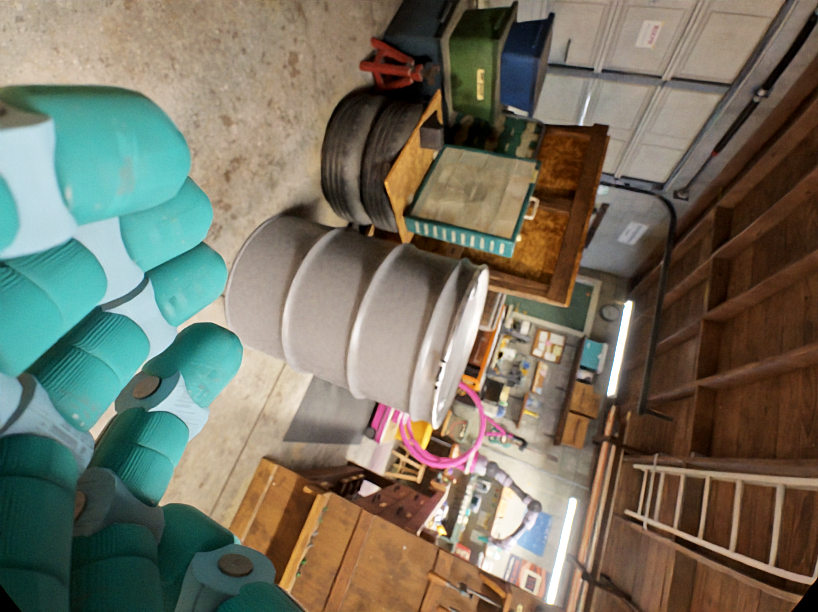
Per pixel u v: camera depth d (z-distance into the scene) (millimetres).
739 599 2010
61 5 725
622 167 3908
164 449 74
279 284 1304
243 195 1323
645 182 3966
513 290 1937
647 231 4710
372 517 1746
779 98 2800
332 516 1790
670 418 3158
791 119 2924
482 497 4970
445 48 1799
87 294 54
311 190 1687
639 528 3143
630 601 3111
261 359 1693
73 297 51
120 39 841
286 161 1479
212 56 1061
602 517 3420
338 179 1651
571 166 2232
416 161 1715
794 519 1834
